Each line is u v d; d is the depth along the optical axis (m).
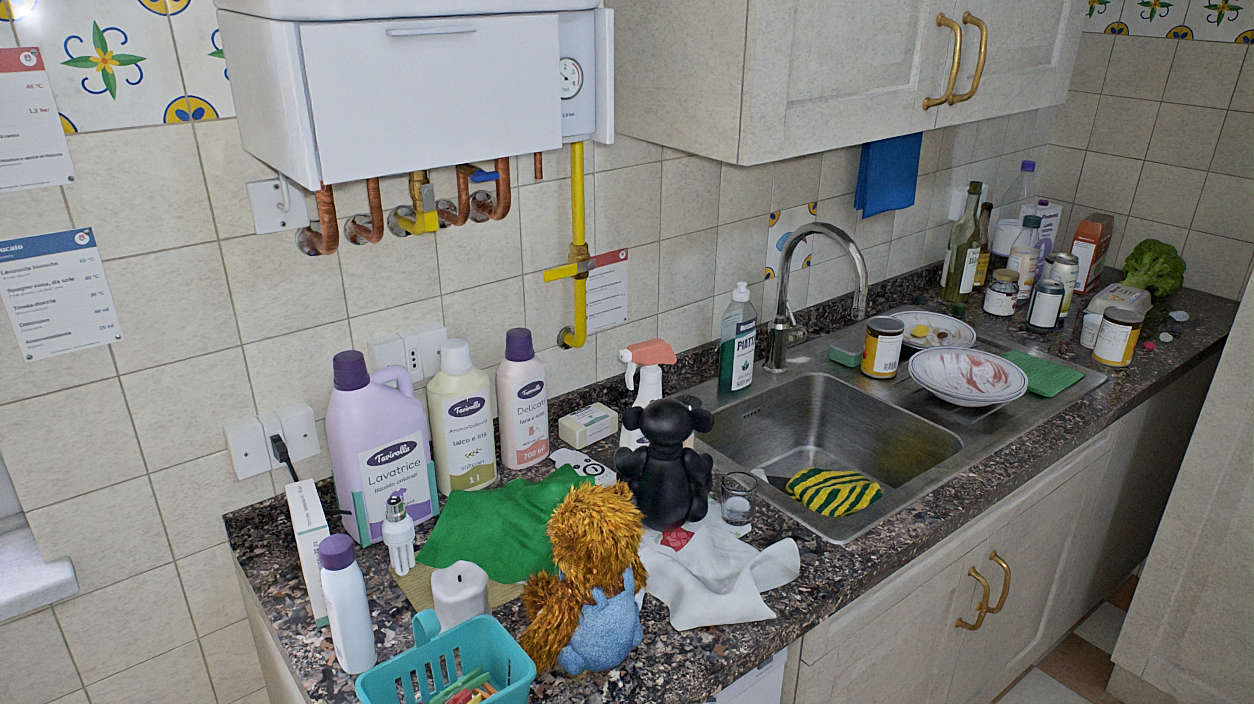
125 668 1.184
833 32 1.148
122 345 1.030
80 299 0.983
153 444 1.096
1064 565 1.883
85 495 1.066
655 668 1.001
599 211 1.423
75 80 0.906
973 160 2.119
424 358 1.275
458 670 0.997
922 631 1.482
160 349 1.059
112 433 1.060
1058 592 1.931
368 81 0.848
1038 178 2.373
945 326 1.887
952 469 1.383
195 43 0.963
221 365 1.115
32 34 0.869
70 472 1.045
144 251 1.008
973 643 1.679
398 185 1.180
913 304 2.041
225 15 0.932
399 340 1.237
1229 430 1.641
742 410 1.608
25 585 1.026
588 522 0.885
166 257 1.026
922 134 1.833
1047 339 1.860
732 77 1.109
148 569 1.153
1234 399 1.620
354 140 0.861
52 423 1.013
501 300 1.362
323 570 0.945
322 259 1.150
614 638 0.958
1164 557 1.811
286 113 0.852
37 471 1.021
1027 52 1.483
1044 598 1.881
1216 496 1.698
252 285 1.103
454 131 0.927
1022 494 1.563
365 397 1.124
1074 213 2.329
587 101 1.055
